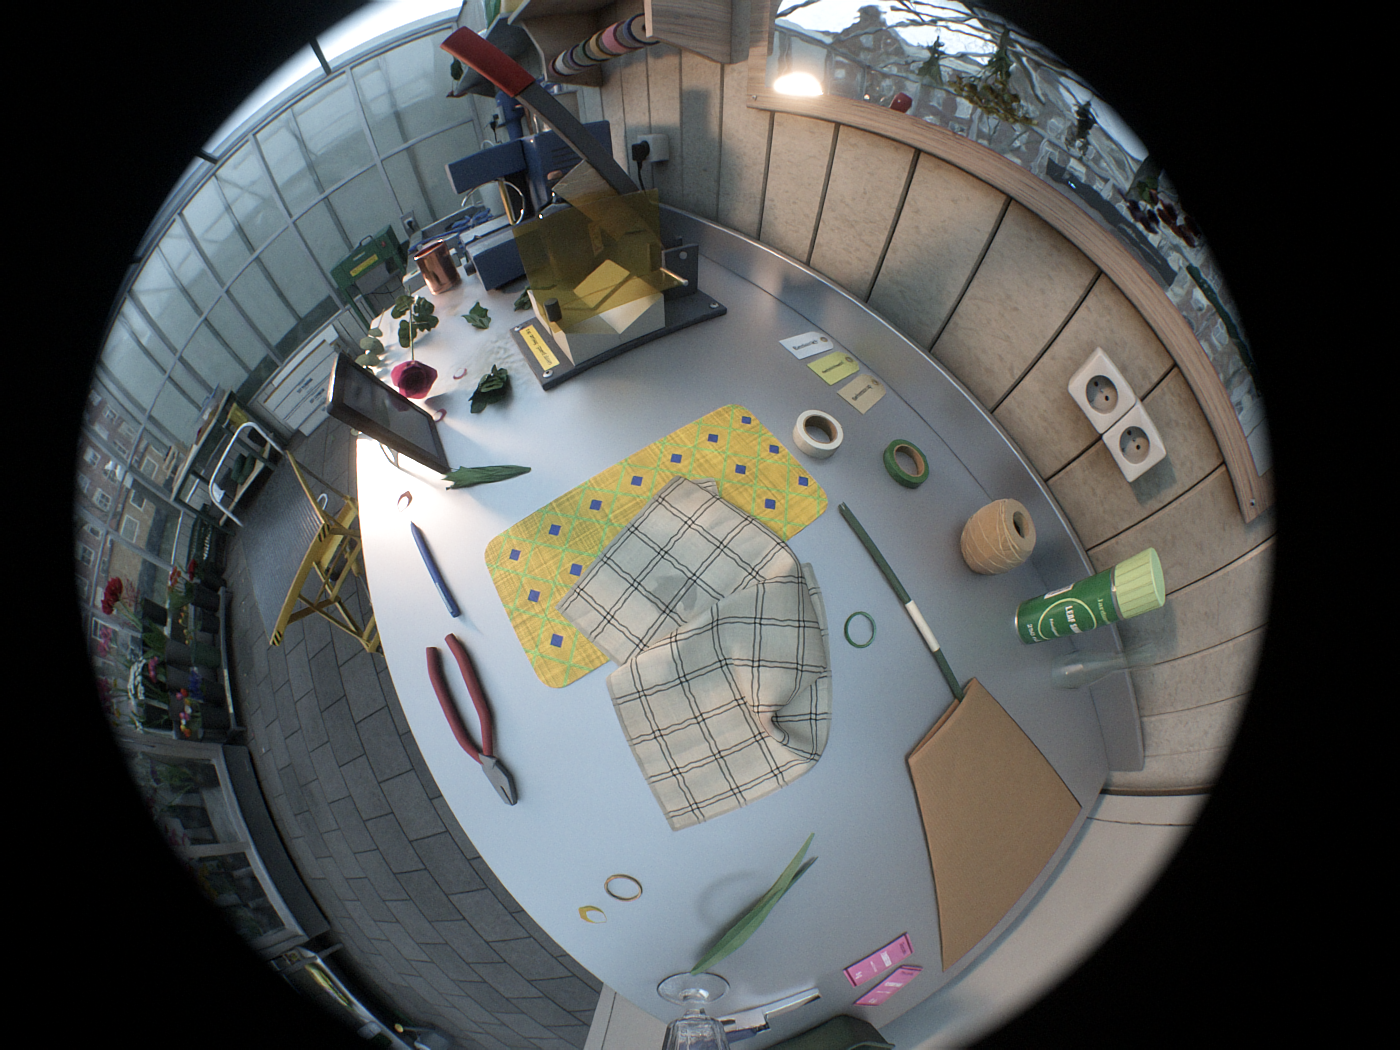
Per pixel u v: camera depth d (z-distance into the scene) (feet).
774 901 0.550
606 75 1.011
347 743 2.893
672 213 1.730
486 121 2.798
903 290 1.041
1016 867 0.385
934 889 0.475
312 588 3.881
